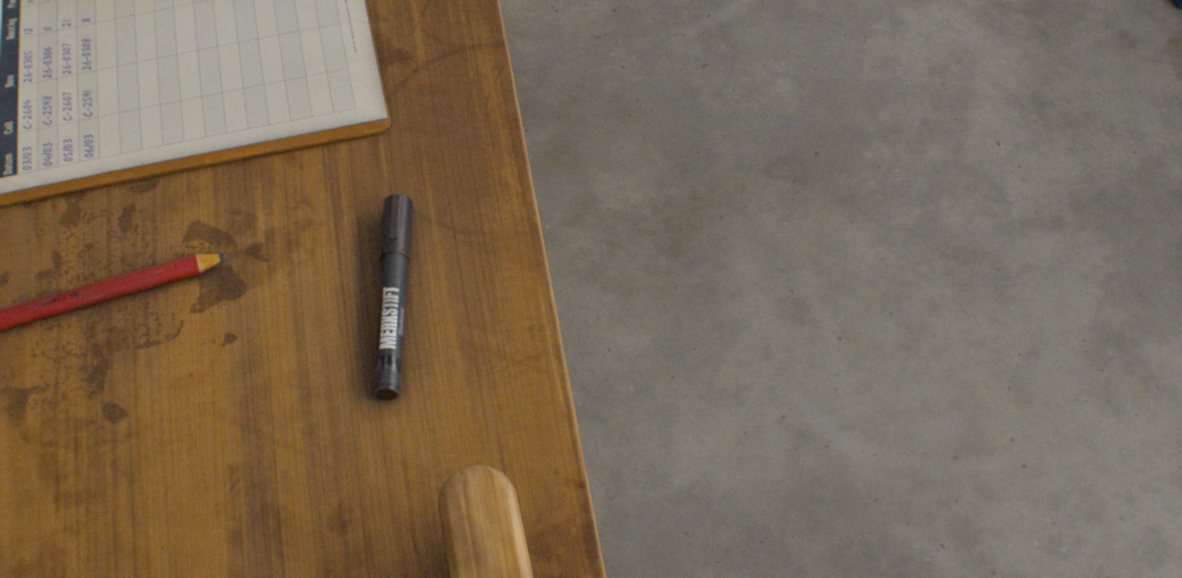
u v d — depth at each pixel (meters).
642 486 1.776
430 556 0.789
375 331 0.871
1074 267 1.964
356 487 0.813
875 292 1.939
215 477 0.815
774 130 2.097
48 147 0.948
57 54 0.997
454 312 0.879
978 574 1.709
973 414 1.834
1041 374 1.867
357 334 0.870
